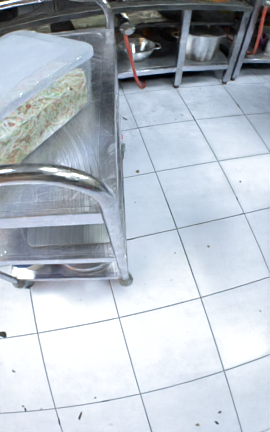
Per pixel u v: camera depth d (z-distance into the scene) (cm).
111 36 60.4
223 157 131.4
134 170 127.7
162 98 150.7
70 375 89.8
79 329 97.4
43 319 98.8
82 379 89.3
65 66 43.8
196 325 97.9
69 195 39.9
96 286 104.7
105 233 64.2
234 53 133.5
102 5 55.5
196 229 114.8
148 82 157.8
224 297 102.3
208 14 125.5
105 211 34.9
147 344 95.1
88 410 84.1
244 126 141.4
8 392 85.9
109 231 42.3
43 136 43.8
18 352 93.0
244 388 86.7
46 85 41.0
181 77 146.6
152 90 154.1
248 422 80.6
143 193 122.3
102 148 43.0
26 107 38.0
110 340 95.8
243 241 112.2
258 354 92.2
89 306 101.3
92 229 64.6
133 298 102.6
